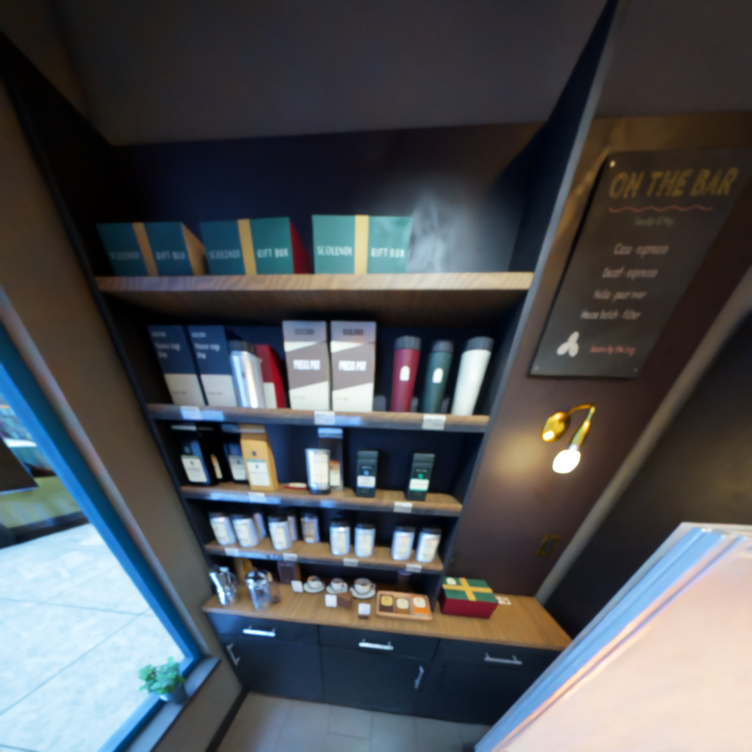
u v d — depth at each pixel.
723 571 0.279
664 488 0.787
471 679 1.191
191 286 0.578
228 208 0.634
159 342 0.718
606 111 0.507
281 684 1.460
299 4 0.479
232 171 0.599
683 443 0.748
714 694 0.412
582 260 0.607
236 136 0.576
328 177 0.588
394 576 1.301
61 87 0.532
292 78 0.526
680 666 0.371
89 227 0.570
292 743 1.410
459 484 0.870
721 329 0.665
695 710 0.444
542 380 0.762
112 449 0.706
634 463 0.876
